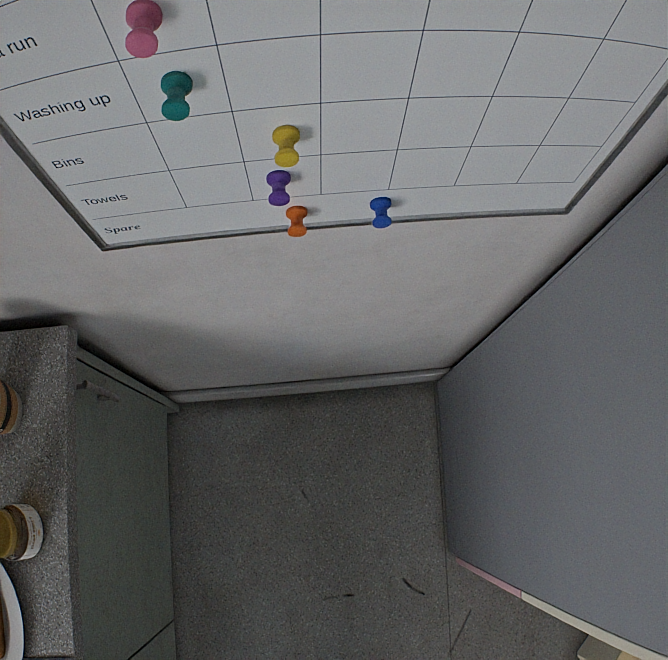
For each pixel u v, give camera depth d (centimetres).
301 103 42.3
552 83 41.3
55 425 83.4
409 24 35.1
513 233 73.6
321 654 162.2
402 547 168.2
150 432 141.9
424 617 164.4
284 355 131.6
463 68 39.6
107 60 34.9
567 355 80.6
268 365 140.7
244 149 47.6
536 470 94.7
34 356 85.3
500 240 75.7
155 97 39.5
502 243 76.8
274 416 174.8
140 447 132.6
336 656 162.2
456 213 63.0
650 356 57.6
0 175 47.5
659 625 53.9
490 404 121.1
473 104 43.8
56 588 78.9
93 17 31.1
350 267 81.1
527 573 99.4
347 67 38.8
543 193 59.6
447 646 162.8
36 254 65.2
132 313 91.6
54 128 40.6
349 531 168.9
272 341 118.0
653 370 57.0
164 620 139.9
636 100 43.0
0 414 75.3
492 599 165.3
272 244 70.9
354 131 46.6
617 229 63.7
